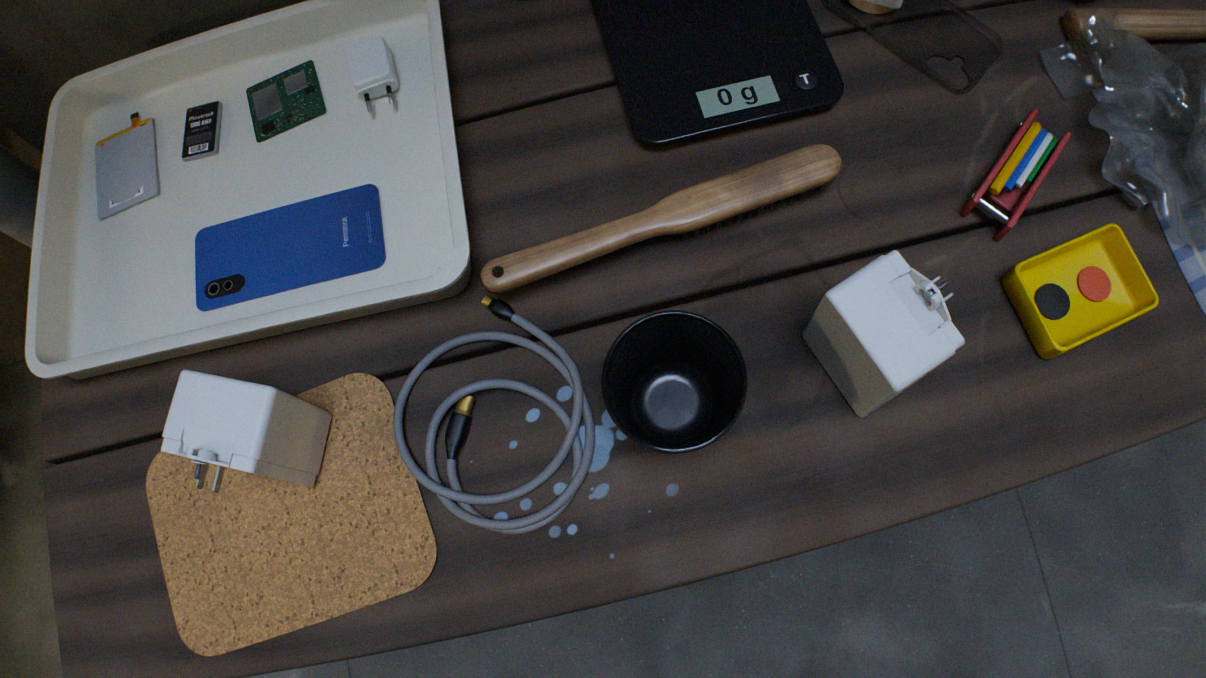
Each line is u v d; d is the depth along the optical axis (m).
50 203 0.575
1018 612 1.197
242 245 0.584
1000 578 1.217
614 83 0.610
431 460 0.519
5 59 0.610
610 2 0.606
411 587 0.499
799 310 0.537
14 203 0.694
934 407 0.510
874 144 0.571
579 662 1.238
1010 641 1.184
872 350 0.431
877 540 1.256
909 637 1.204
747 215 0.561
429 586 0.502
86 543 0.528
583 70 0.610
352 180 0.594
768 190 0.527
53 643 1.304
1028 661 1.171
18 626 1.318
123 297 0.583
